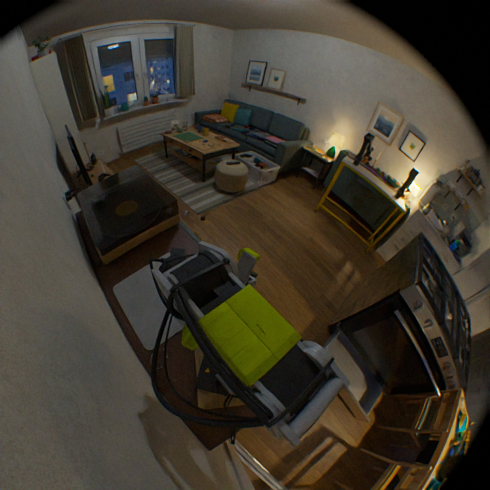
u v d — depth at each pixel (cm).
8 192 17.5
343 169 167.8
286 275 155.9
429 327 43.3
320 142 195.1
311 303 143.5
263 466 83.2
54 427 8.7
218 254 20.3
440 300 45.5
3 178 16.1
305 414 11.1
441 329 38.0
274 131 216.8
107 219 65.4
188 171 230.2
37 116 52.1
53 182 55.8
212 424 12.6
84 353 23.3
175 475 17.0
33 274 19.8
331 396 11.3
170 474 16.5
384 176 142.4
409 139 78.4
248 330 15.8
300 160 222.3
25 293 15.9
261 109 206.3
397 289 63.8
